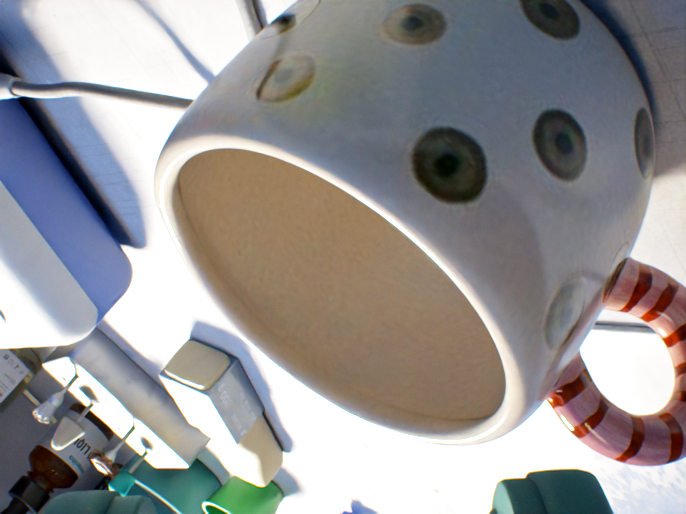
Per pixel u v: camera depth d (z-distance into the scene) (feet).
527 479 0.371
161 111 1.142
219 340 1.531
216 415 1.540
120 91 1.045
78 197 1.350
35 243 1.312
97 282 1.394
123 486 1.887
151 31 1.039
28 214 1.298
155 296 1.547
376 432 1.452
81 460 2.185
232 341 1.506
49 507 0.361
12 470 2.356
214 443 1.909
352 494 1.691
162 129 1.170
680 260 0.847
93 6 1.065
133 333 1.721
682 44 0.693
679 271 0.858
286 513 1.974
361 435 1.490
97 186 1.379
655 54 0.711
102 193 1.386
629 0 0.691
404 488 1.545
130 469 1.917
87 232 1.369
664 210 0.816
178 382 1.535
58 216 1.332
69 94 1.064
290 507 1.932
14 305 1.347
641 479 1.120
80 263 1.369
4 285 1.321
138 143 1.227
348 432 1.510
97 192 1.393
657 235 0.841
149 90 1.124
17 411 2.364
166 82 1.093
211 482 2.041
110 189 1.363
